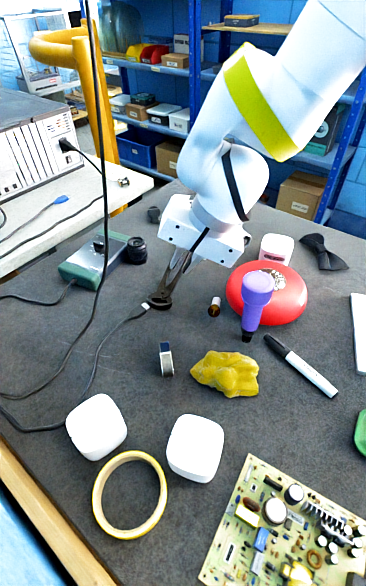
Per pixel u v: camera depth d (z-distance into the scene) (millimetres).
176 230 460
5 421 443
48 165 875
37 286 633
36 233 727
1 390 477
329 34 262
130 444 417
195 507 367
